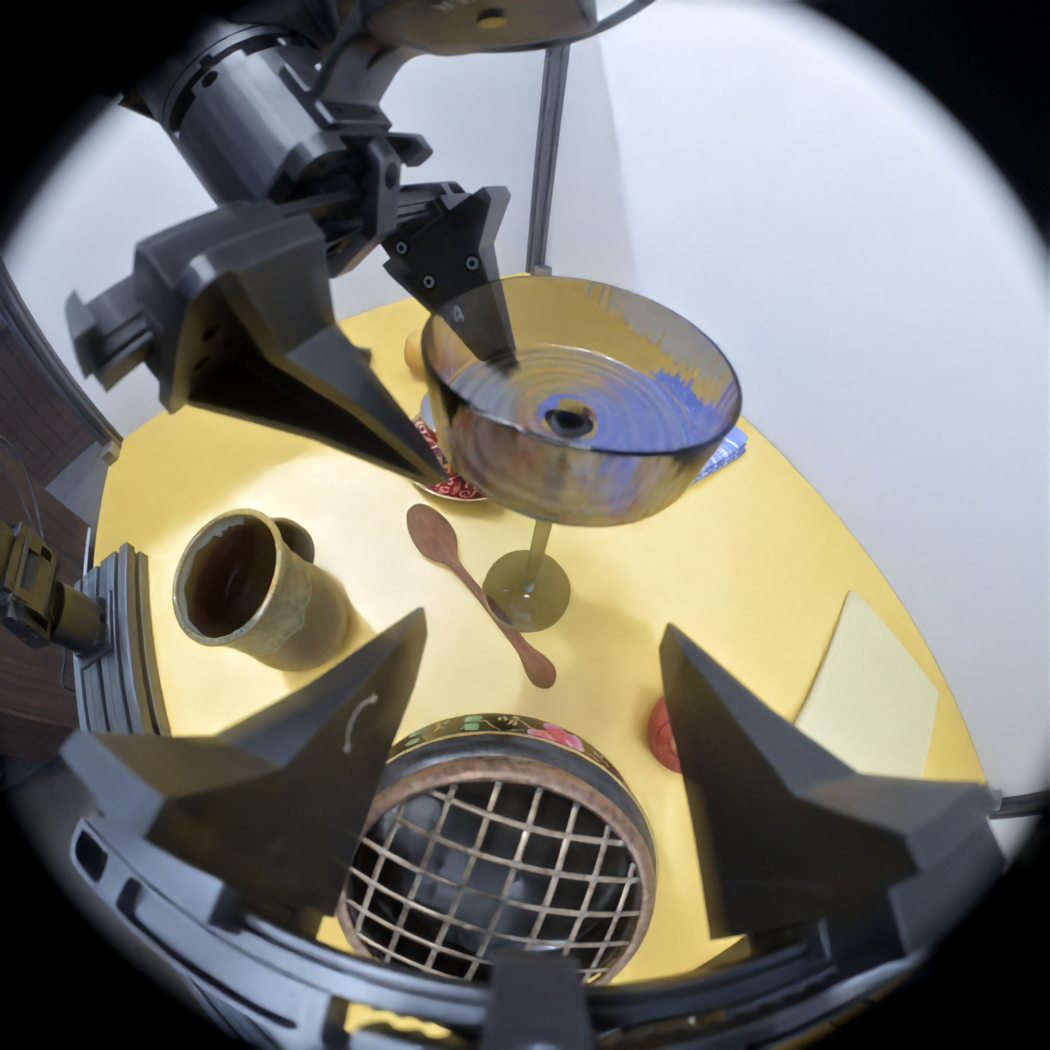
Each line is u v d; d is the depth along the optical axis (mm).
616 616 296
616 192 399
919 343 194
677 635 83
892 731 209
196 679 226
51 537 639
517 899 131
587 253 526
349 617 277
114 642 189
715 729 59
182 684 220
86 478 1171
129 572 231
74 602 153
